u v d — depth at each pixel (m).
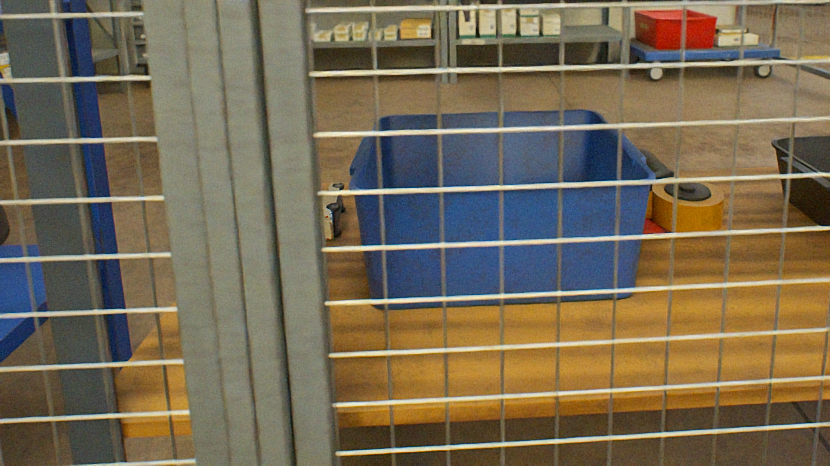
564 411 0.565
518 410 0.562
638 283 0.757
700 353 0.624
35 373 0.979
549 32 3.034
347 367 0.612
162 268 1.301
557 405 0.504
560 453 0.812
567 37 3.030
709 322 0.676
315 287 0.457
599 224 0.693
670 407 0.571
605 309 0.704
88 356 0.520
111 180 1.805
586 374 0.597
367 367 0.611
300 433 0.478
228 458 0.478
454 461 0.802
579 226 0.692
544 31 3.032
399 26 3.428
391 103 2.667
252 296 0.444
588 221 0.691
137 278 1.262
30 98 0.479
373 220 0.675
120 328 0.967
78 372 0.522
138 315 1.133
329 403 0.478
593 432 0.847
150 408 0.558
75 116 0.484
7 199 1.673
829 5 6.419
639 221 0.696
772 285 0.746
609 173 0.862
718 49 2.990
